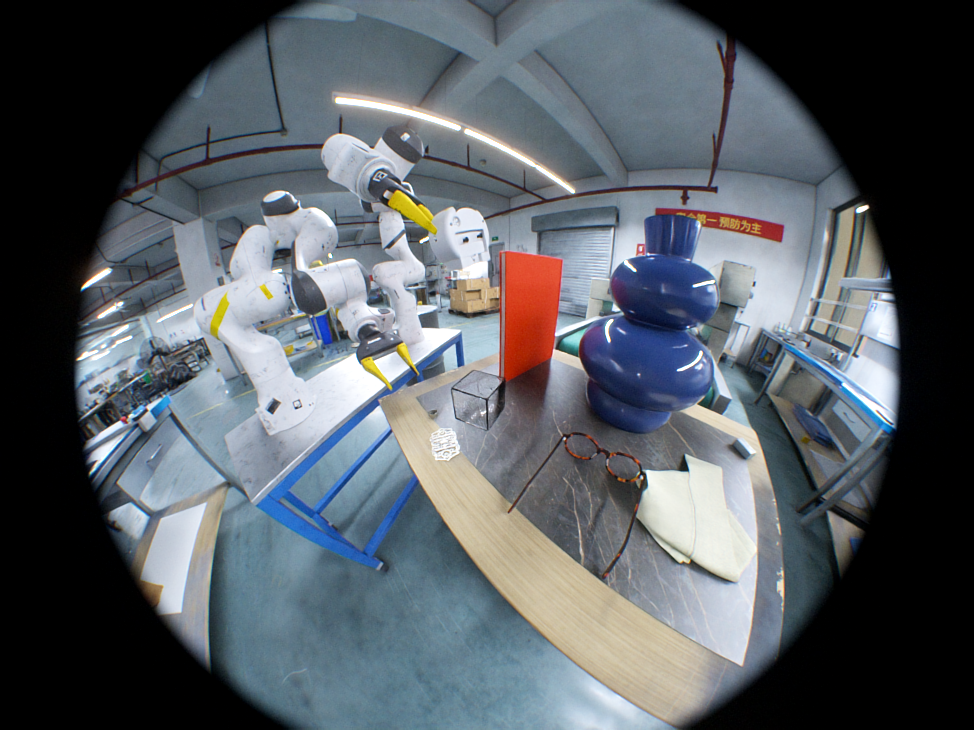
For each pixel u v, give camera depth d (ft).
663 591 0.297
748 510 0.375
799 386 2.306
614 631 0.244
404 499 2.212
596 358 0.956
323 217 1.142
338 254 23.534
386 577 1.654
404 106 2.506
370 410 1.633
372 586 1.506
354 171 0.595
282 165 4.336
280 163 4.131
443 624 1.224
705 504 0.493
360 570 1.658
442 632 1.137
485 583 1.704
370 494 2.778
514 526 0.631
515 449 0.984
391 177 0.698
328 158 0.588
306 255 1.071
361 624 1.036
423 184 10.431
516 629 1.177
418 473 0.855
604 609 0.316
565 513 0.655
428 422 1.187
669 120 2.756
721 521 0.395
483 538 0.593
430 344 2.790
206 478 1.853
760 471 0.495
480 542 0.579
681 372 0.648
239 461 0.778
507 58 1.662
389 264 2.187
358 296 1.275
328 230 1.169
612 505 0.648
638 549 0.460
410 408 1.312
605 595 0.355
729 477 0.564
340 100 1.621
